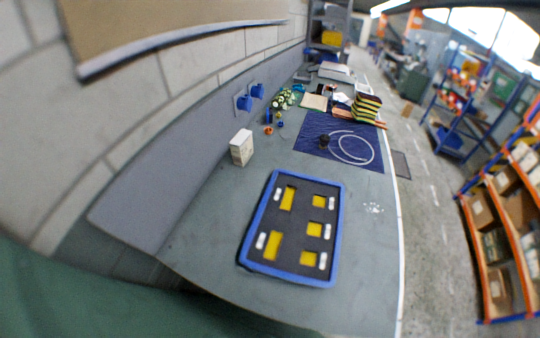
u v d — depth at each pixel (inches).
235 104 23.50
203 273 13.69
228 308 24.24
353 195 20.83
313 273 13.68
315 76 52.23
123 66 8.02
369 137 29.71
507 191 31.88
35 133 3.67
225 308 23.24
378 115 36.33
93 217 7.47
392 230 17.21
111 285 7.92
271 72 34.08
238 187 21.18
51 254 4.44
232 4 15.12
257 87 26.31
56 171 5.17
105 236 8.91
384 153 26.87
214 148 21.96
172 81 12.90
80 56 4.75
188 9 10.40
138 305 8.14
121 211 9.88
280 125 29.85
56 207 5.18
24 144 3.13
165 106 13.10
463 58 335.12
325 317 11.32
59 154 5.27
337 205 18.89
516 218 24.68
